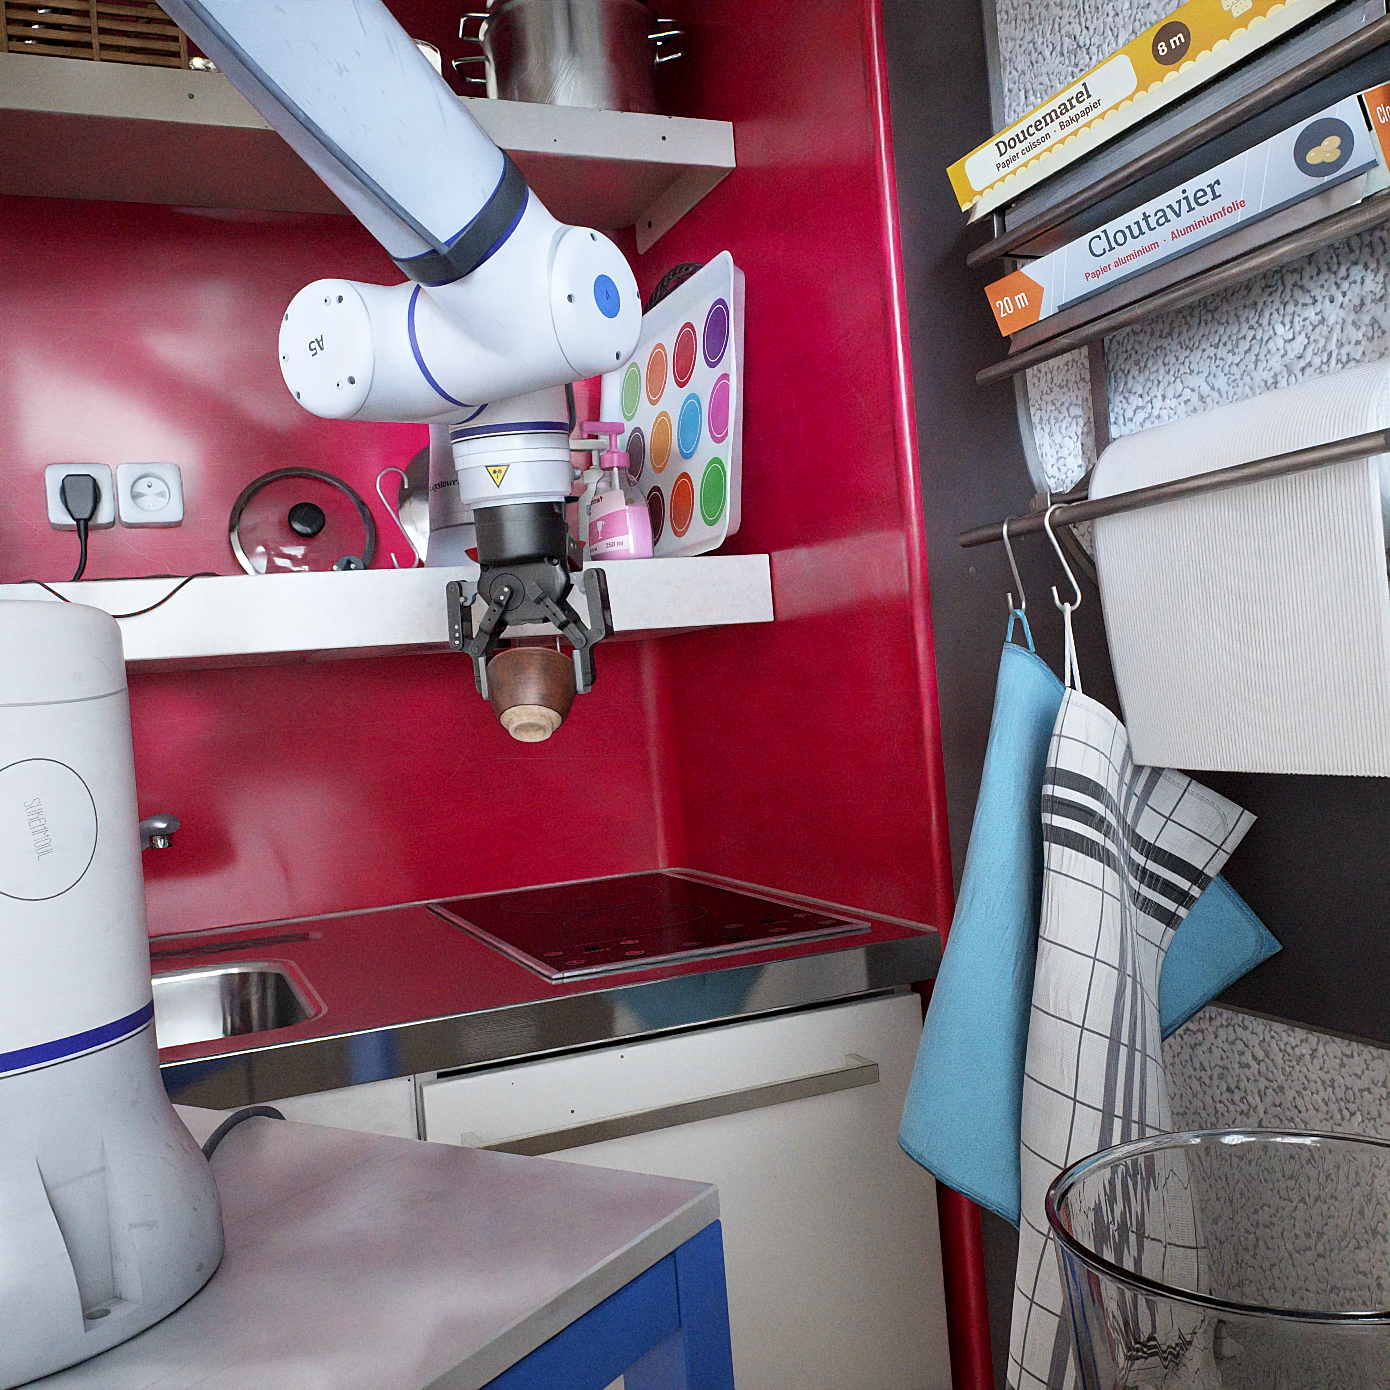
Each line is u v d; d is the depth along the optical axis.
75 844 0.530
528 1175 0.657
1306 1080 0.844
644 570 1.386
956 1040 0.823
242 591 1.234
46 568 1.478
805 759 1.401
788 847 1.453
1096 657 0.984
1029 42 1.014
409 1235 0.594
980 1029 0.821
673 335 1.522
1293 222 0.690
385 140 0.803
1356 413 0.650
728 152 1.441
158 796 1.514
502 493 1.107
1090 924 0.784
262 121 1.257
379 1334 0.501
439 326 0.952
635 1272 0.567
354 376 0.961
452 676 1.646
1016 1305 0.790
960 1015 0.825
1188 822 0.853
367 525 1.584
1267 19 0.699
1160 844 0.855
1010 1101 0.817
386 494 1.622
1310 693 0.685
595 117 1.384
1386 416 0.640
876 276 1.204
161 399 1.528
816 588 1.351
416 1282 0.544
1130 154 0.803
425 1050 1.008
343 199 0.846
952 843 1.176
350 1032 0.988
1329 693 0.674
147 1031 0.569
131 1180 0.532
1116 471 0.810
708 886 1.540
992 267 1.063
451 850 1.639
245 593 1.235
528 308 0.903
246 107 1.252
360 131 0.795
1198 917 0.866
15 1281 0.485
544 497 1.124
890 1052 1.182
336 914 1.580
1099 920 0.785
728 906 1.387
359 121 0.791
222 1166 0.708
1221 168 0.718
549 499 1.128
